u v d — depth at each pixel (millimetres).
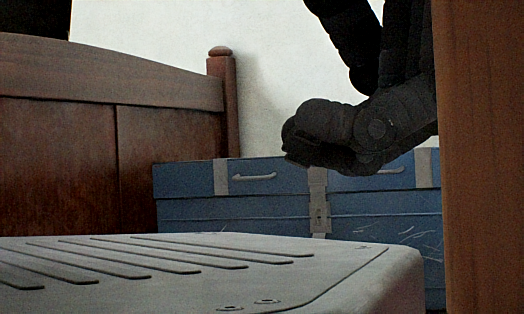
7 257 474
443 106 115
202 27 2567
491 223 112
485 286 112
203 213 1876
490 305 112
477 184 113
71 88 1865
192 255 457
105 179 1978
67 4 1852
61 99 1836
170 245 509
